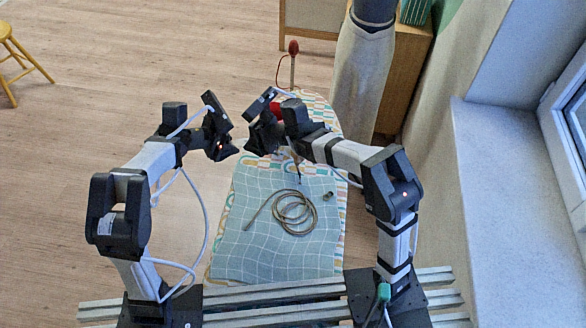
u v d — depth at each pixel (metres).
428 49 2.122
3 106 2.692
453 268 1.256
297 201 1.228
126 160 2.443
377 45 1.607
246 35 3.353
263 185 1.269
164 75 2.973
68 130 2.579
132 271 0.726
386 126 2.516
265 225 1.176
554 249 1.056
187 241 2.114
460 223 1.256
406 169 0.741
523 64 1.272
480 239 1.065
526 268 1.017
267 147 1.015
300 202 1.226
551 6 1.118
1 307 1.856
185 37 3.295
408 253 0.877
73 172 2.368
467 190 1.168
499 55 1.262
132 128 2.616
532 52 1.235
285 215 1.194
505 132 1.330
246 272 1.081
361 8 1.521
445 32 1.818
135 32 3.309
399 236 0.787
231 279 1.066
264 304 1.029
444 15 1.887
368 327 0.958
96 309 0.969
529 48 1.227
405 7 1.961
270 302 1.022
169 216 2.206
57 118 2.643
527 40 1.208
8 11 3.423
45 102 2.734
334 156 0.836
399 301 0.933
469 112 1.385
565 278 1.004
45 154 2.445
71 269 1.987
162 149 0.812
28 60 2.723
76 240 2.089
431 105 1.867
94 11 3.482
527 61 1.262
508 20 1.170
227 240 1.139
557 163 1.179
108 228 0.652
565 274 1.011
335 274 1.090
